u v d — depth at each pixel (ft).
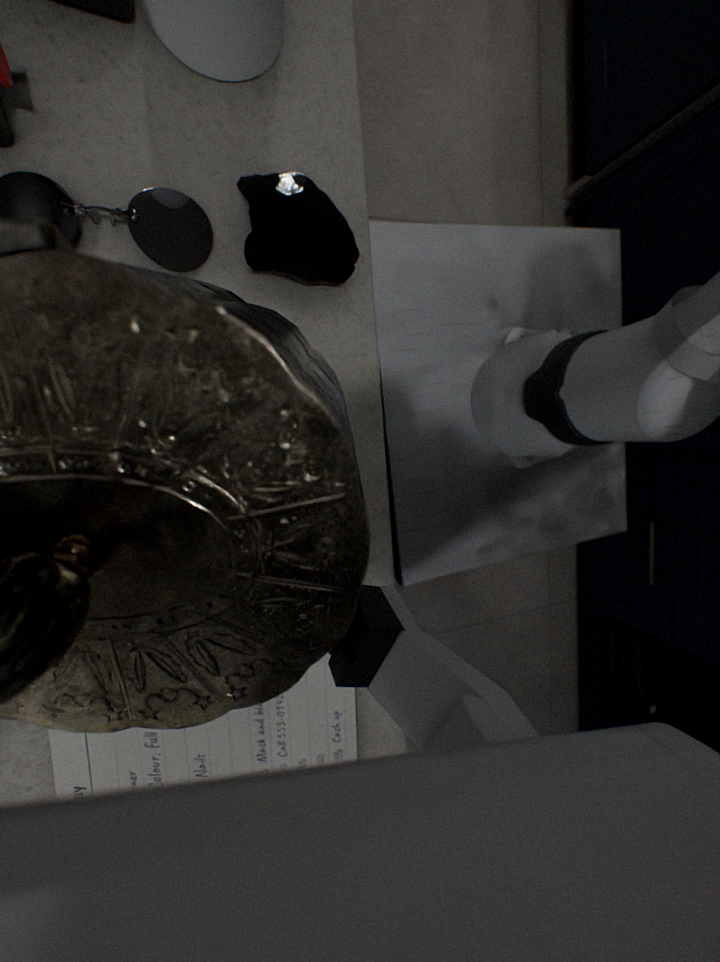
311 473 0.219
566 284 1.816
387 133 3.426
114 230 0.831
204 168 0.869
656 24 3.002
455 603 4.121
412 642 0.280
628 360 1.093
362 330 1.010
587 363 1.228
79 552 0.213
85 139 0.801
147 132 0.831
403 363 1.620
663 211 3.138
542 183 3.926
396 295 1.582
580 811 0.172
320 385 0.245
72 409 0.196
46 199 0.769
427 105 3.505
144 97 0.823
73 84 0.787
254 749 1.006
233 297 0.326
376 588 0.322
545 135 3.882
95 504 0.216
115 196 0.826
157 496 0.217
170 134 0.844
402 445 1.655
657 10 2.985
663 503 3.379
